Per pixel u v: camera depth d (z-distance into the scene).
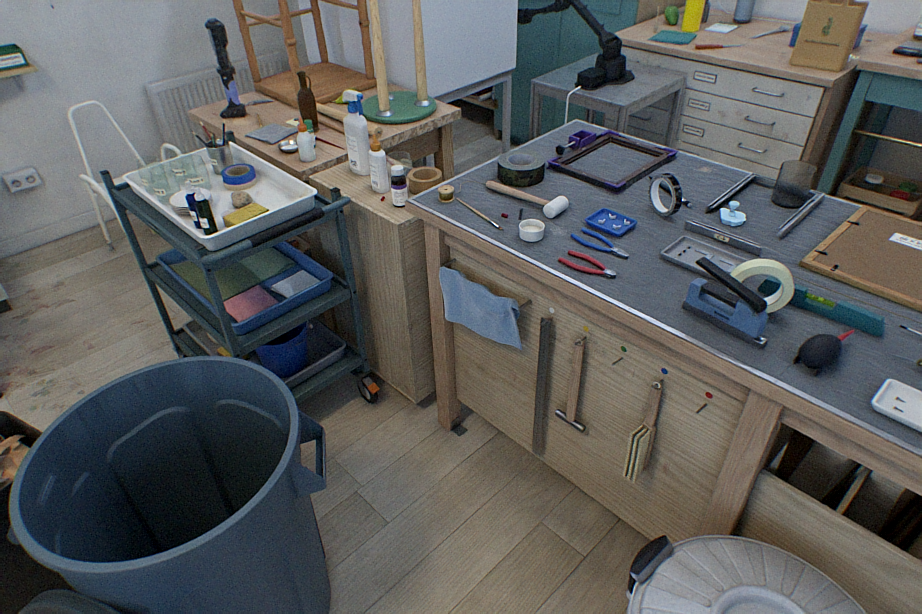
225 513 1.831
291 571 1.404
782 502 1.319
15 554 1.571
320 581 1.616
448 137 2.526
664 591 1.193
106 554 1.516
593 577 1.780
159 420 1.563
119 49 3.168
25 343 2.667
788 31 2.906
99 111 3.222
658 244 1.477
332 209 1.739
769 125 2.616
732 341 1.203
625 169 1.789
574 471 1.826
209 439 1.667
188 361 1.504
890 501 1.767
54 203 3.258
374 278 2.030
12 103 2.961
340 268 2.178
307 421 1.435
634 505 1.692
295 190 1.921
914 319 1.238
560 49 3.481
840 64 2.439
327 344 2.290
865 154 3.027
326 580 1.695
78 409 1.400
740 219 1.525
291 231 1.771
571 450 1.788
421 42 2.315
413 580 1.788
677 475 1.514
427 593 1.758
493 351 1.847
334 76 2.726
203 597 1.238
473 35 2.740
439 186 1.744
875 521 1.720
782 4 3.058
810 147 2.591
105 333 2.703
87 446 1.443
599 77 2.627
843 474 1.703
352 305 2.076
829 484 1.792
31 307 2.865
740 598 1.172
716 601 1.154
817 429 1.155
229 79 2.372
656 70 2.790
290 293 2.027
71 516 1.393
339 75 2.735
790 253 1.430
